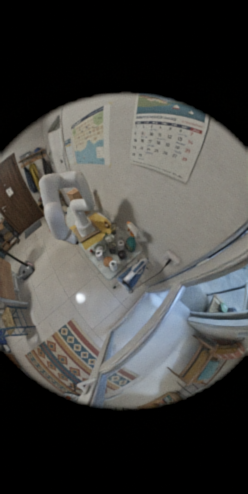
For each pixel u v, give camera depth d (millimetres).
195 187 225
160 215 429
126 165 352
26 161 684
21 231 1679
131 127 173
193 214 297
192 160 164
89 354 747
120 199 568
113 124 182
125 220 689
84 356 715
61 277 1295
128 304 1188
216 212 218
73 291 1210
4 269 678
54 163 984
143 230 607
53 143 631
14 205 1126
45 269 1324
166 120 89
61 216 300
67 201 1963
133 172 360
